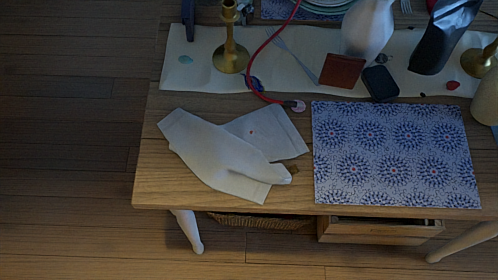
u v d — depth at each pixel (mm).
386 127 962
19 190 1691
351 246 1589
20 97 1880
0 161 1745
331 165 922
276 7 1118
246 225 1594
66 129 1809
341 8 1093
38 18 2075
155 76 1030
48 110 1850
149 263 1565
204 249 1586
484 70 1017
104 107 1855
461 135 952
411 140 948
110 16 2079
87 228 1623
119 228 1622
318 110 982
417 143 944
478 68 1019
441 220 1386
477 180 910
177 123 967
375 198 889
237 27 1093
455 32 912
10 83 1911
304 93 1007
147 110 989
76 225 1628
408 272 1547
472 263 1560
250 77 1024
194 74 1030
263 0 1129
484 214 877
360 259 1568
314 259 1569
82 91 1891
